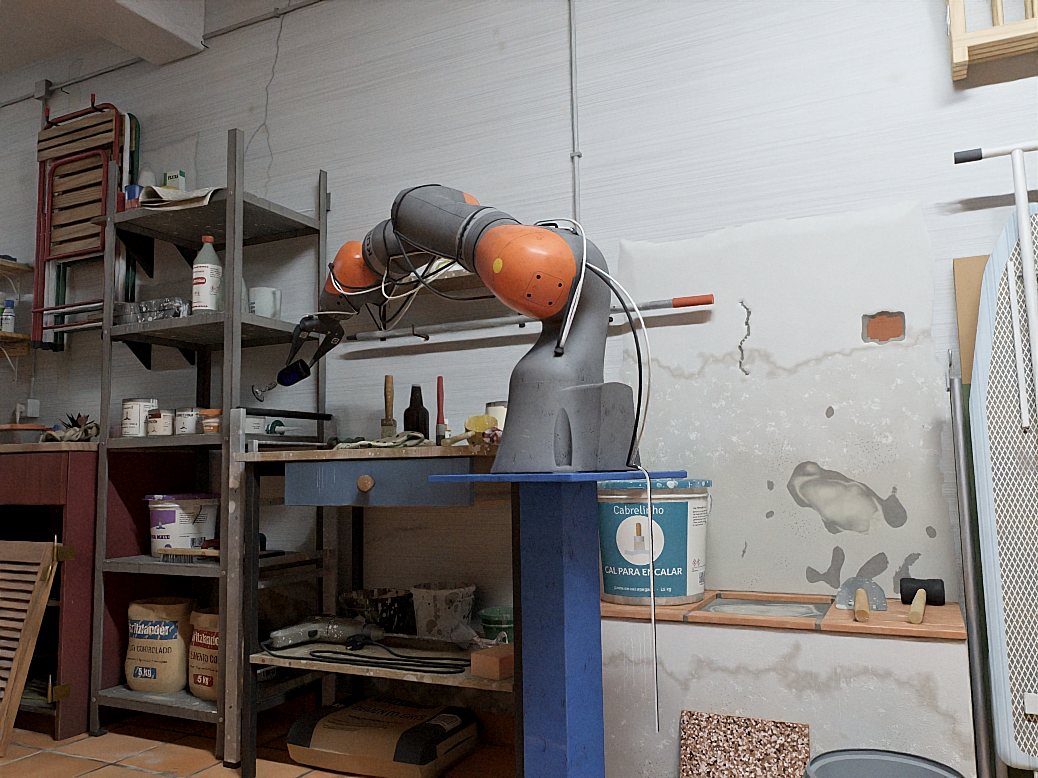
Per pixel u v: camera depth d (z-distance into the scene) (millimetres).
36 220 3357
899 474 1868
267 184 2814
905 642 1523
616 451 1374
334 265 2063
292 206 2756
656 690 1300
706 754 1641
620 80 2267
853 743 1548
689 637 1698
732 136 2116
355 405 2573
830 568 1917
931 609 1707
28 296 3340
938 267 1880
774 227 2041
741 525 2013
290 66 2812
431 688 2371
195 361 2895
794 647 1607
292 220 2605
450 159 2492
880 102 1965
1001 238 1735
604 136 2274
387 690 2436
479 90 2467
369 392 2554
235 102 2913
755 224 2066
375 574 2489
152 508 2488
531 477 1290
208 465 2791
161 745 2283
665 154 2192
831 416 1943
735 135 2113
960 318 1814
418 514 2439
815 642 1591
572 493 1415
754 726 1616
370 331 2571
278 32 2850
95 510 2474
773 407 2003
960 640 1487
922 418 1859
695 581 1839
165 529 2462
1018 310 1687
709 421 2068
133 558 2463
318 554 2380
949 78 1903
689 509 1830
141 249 2985
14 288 3354
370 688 2462
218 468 2806
